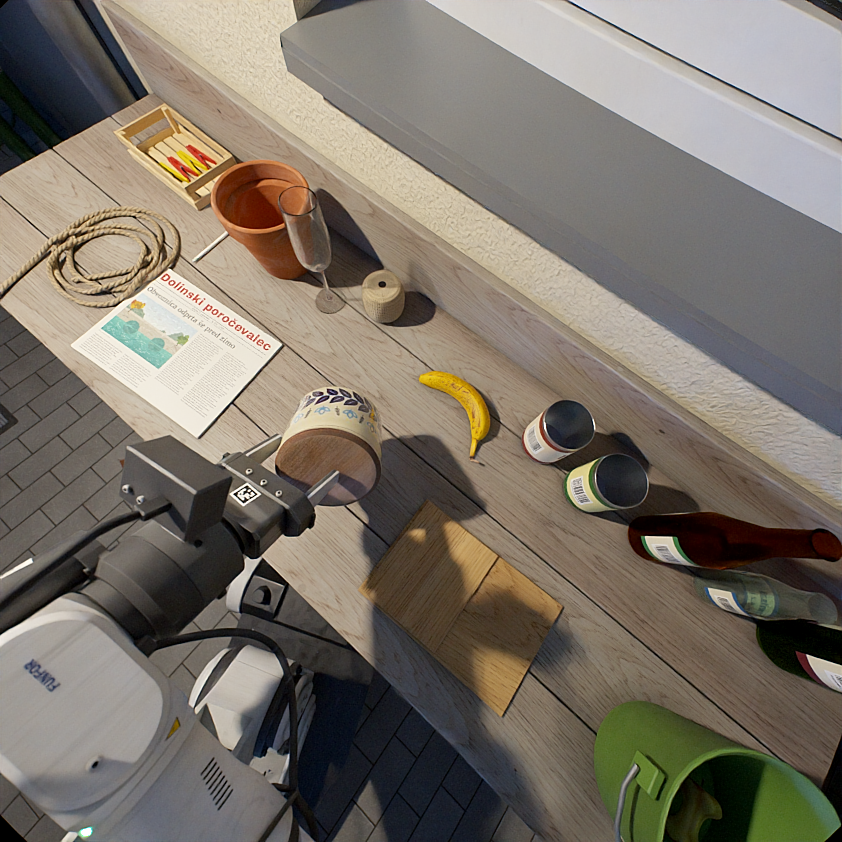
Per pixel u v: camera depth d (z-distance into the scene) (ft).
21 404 4.762
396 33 1.497
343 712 3.423
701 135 1.273
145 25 2.208
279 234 1.827
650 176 1.308
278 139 2.040
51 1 2.312
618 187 1.301
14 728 0.630
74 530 4.318
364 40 1.491
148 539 0.917
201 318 2.116
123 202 2.370
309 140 2.035
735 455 1.542
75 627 0.722
